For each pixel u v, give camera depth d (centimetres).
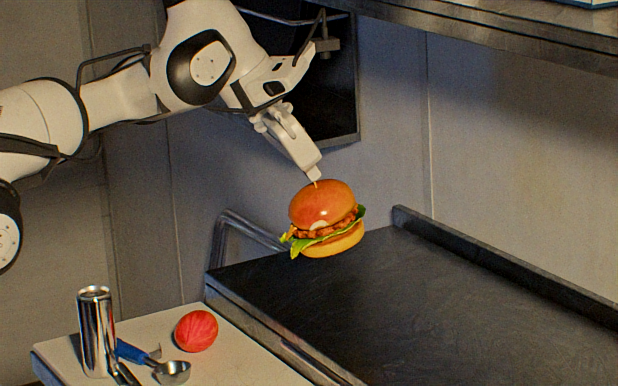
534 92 211.6
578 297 207.9
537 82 210.4
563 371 188.6
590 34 148.9
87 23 387.8
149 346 220.2
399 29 242.6
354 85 258.1
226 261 333.6
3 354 399.6
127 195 388.0
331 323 209.4
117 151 388.1
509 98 217.7
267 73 191.6
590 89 199.7
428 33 234.6
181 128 342.2
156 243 374.8
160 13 339.4
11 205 161.7
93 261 406.3
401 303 215.2
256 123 199.1
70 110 170.5
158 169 362.2
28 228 394.1
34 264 397.6
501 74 218.3
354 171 267.5
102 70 385.7
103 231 405.6
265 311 215.6
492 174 226.1
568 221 210.5
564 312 207.8
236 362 212.3
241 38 190.5
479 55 222.6
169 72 183.1
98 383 208.3
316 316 212.4
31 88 169.6
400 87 246.2
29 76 383.7
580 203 207.0
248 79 191.4
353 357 197.2
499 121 221.3
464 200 235.0
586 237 207.4
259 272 232.0
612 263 203.1
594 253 206.4
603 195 201.8
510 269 222.4
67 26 385.5
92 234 404.1
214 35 186.6
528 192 218.2
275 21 270.6
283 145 189.9
